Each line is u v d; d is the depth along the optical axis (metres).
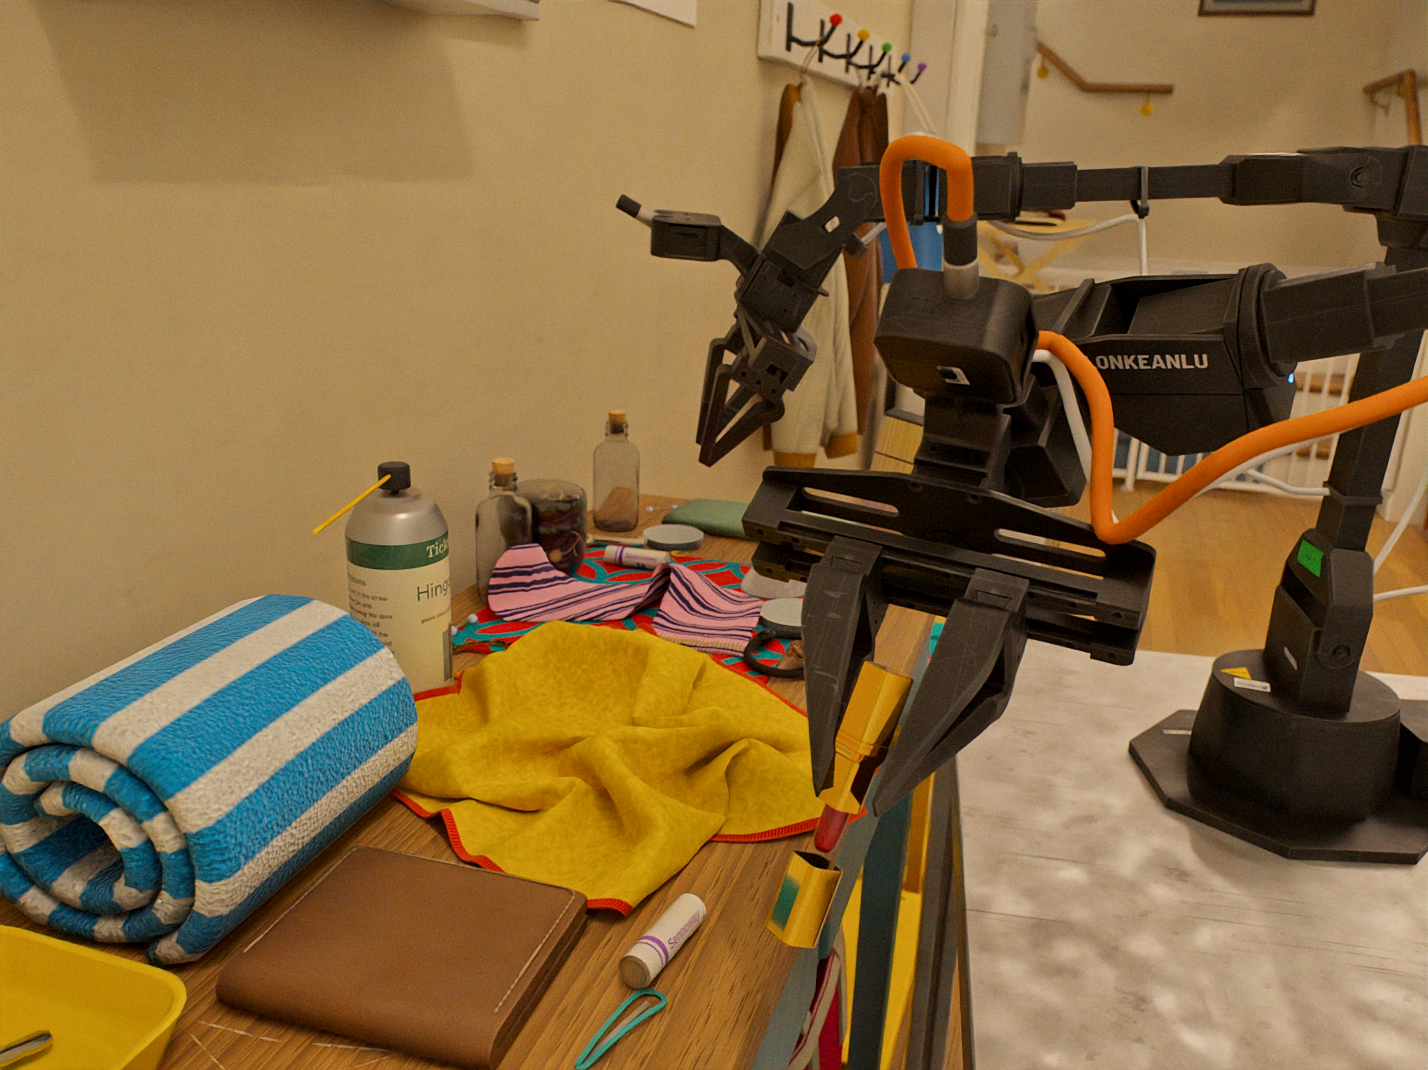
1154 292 0.468
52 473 0.521
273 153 0.631
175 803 0.426
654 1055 0.416
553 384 0.996
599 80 1.006
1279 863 0.766
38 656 0.526
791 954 0.486
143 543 0.578
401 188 0.748
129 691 0.452
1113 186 0.748
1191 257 5.362
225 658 0.489
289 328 0.661
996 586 0.410
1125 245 5.436
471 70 0.809
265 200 0.629
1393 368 0.752
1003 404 0.407
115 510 0.558
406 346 0.776
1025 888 0.730
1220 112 5.163
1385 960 0.674
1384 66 4.926
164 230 0.565
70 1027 0.412
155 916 0.448
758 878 0.521
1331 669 0.792
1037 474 0.452
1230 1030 0.614
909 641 0.788
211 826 0.429
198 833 0.427
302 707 0.490
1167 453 0.479
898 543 0.433
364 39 0.693
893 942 1.118
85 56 0.510
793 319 0.814
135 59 0.535
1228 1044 0.604
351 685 0.518
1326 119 5.045
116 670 0.475
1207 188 0.739
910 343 0.380
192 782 0.430
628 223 1.107
